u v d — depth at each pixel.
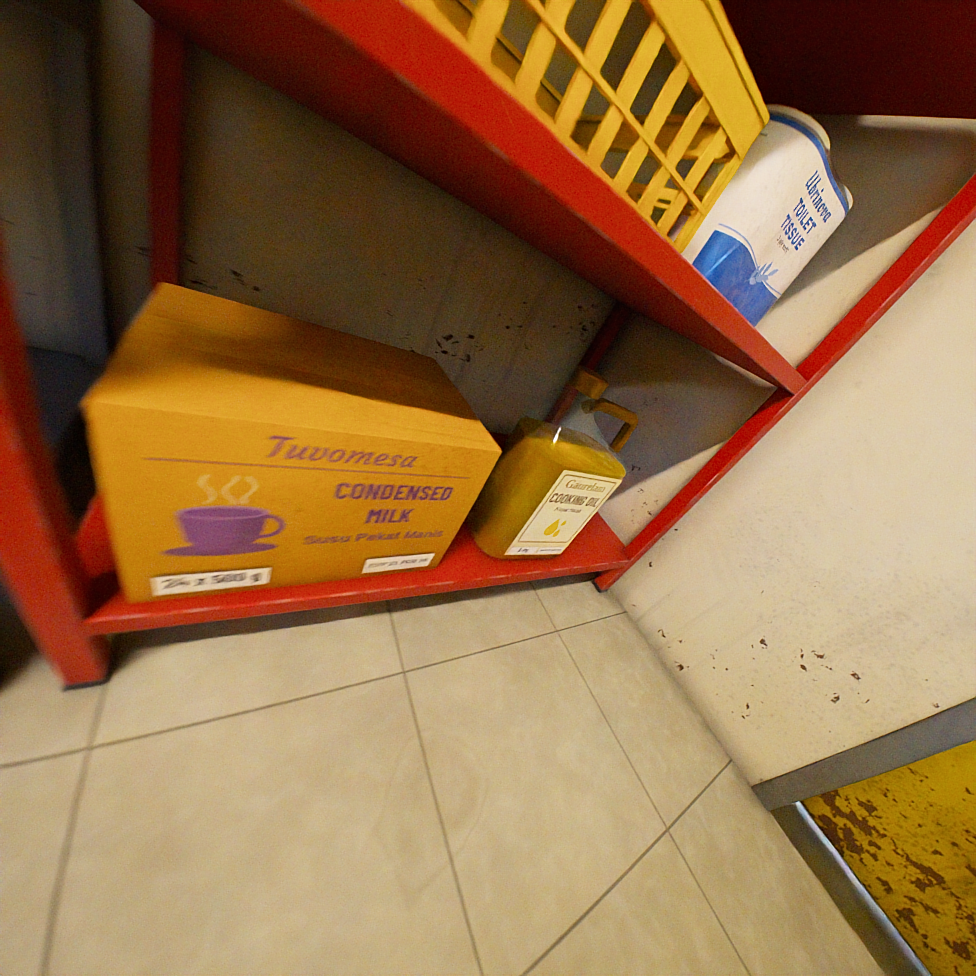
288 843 0.297
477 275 0.642
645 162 0.624
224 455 0.241
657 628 0.720
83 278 0.406
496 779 0.413
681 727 0.596
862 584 0.482
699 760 0.560
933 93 0.403
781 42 0.457
